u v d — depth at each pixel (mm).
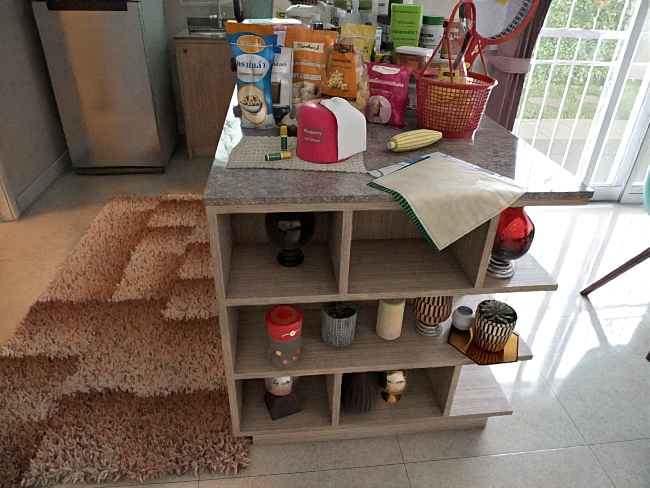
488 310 1226
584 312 1985
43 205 2693
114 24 2643
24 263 2170
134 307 1882
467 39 1395
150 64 2850
